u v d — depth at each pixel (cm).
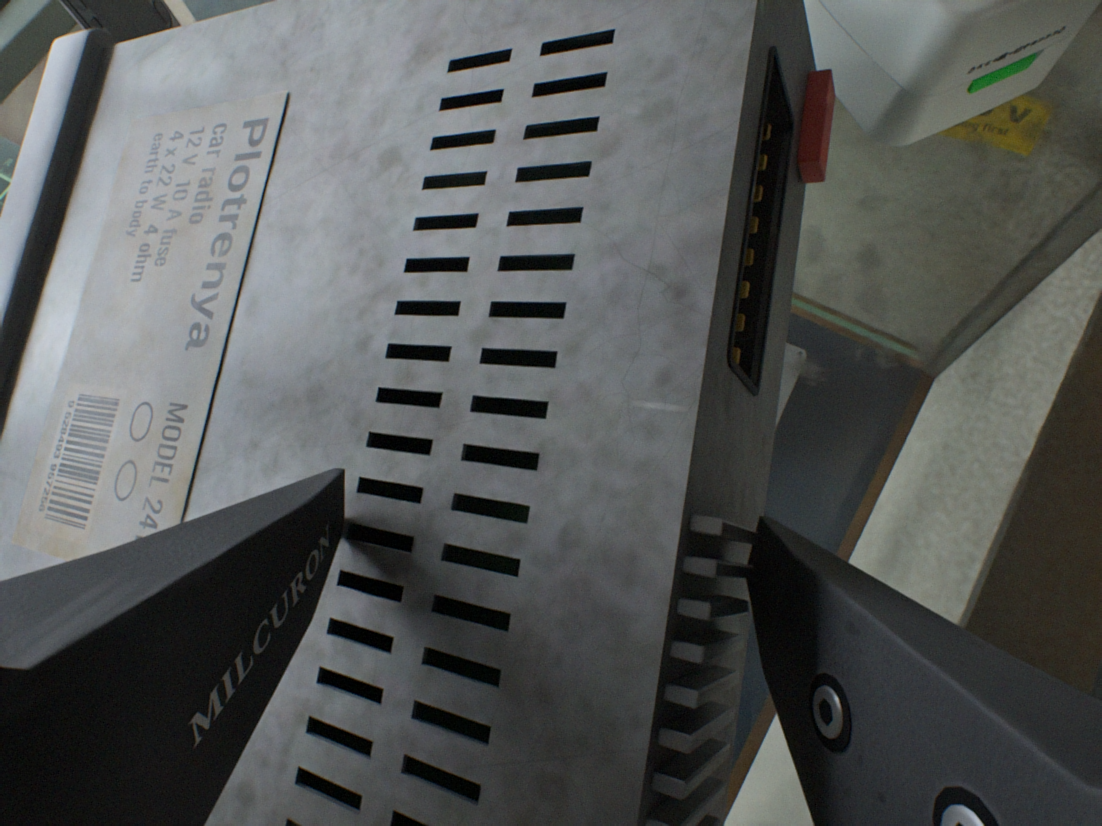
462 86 11.5
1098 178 39.9
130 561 6.6
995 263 49.1
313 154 12.8
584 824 8.1
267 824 10.1
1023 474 22.8
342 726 9.9
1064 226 41.4
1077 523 21.7
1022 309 45.5
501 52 11.3
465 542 9.6
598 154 10.0
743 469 11.0
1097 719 5.9
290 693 10.4
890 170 47.1
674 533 8.4
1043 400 34.1
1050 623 20.8
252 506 8.4
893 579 42.1
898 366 60.8
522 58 11.0
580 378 9.4
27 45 34.9
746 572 9.9
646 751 8.0
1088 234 40.4
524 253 10.2
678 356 8.8
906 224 50.4
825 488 58.0
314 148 12.9
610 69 10.2
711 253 8.9
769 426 12.5
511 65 11.1
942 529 38.3
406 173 11.7
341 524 10.5
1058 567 21.3
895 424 59.1
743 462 11.0
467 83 11.5
